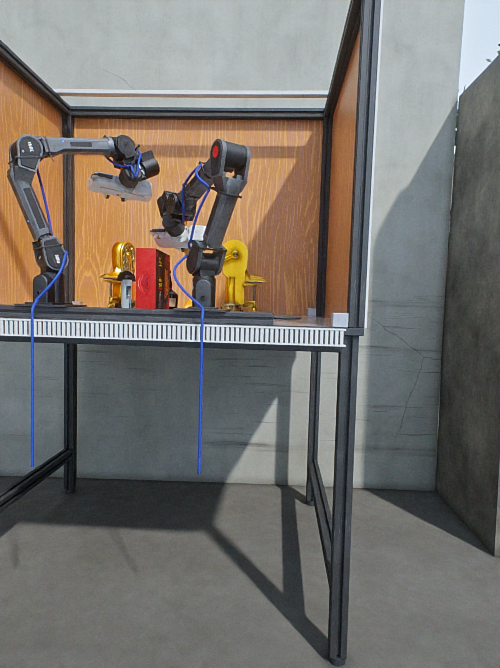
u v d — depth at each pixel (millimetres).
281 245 2172
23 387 2430
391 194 2316
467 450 2057
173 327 1165
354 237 1152
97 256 2227
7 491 1759
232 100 2303
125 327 1172
